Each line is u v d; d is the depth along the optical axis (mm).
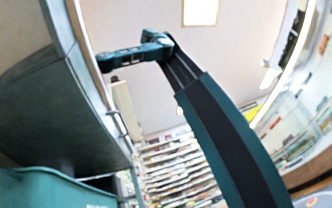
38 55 163
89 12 1389
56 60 159
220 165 478
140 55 642
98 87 316
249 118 1285
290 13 1390
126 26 1734
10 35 129
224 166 465
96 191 284
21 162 295
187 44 2265
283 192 284
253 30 2326
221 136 524
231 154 470
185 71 788
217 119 563
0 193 85
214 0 1704
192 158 3396
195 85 701
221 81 3315
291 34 568
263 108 1109
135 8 1569
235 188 403
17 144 233
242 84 3733
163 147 3506
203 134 574
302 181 602
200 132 586
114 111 335
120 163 481
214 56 2638
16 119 186
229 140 497
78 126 269
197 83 699
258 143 423
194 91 690
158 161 3349
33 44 175
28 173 129
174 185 2831
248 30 2305
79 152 347
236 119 513
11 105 160
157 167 3147
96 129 296
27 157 287
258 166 387
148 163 3214
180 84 764
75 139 298
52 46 177
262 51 2903
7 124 180
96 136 315
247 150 439
